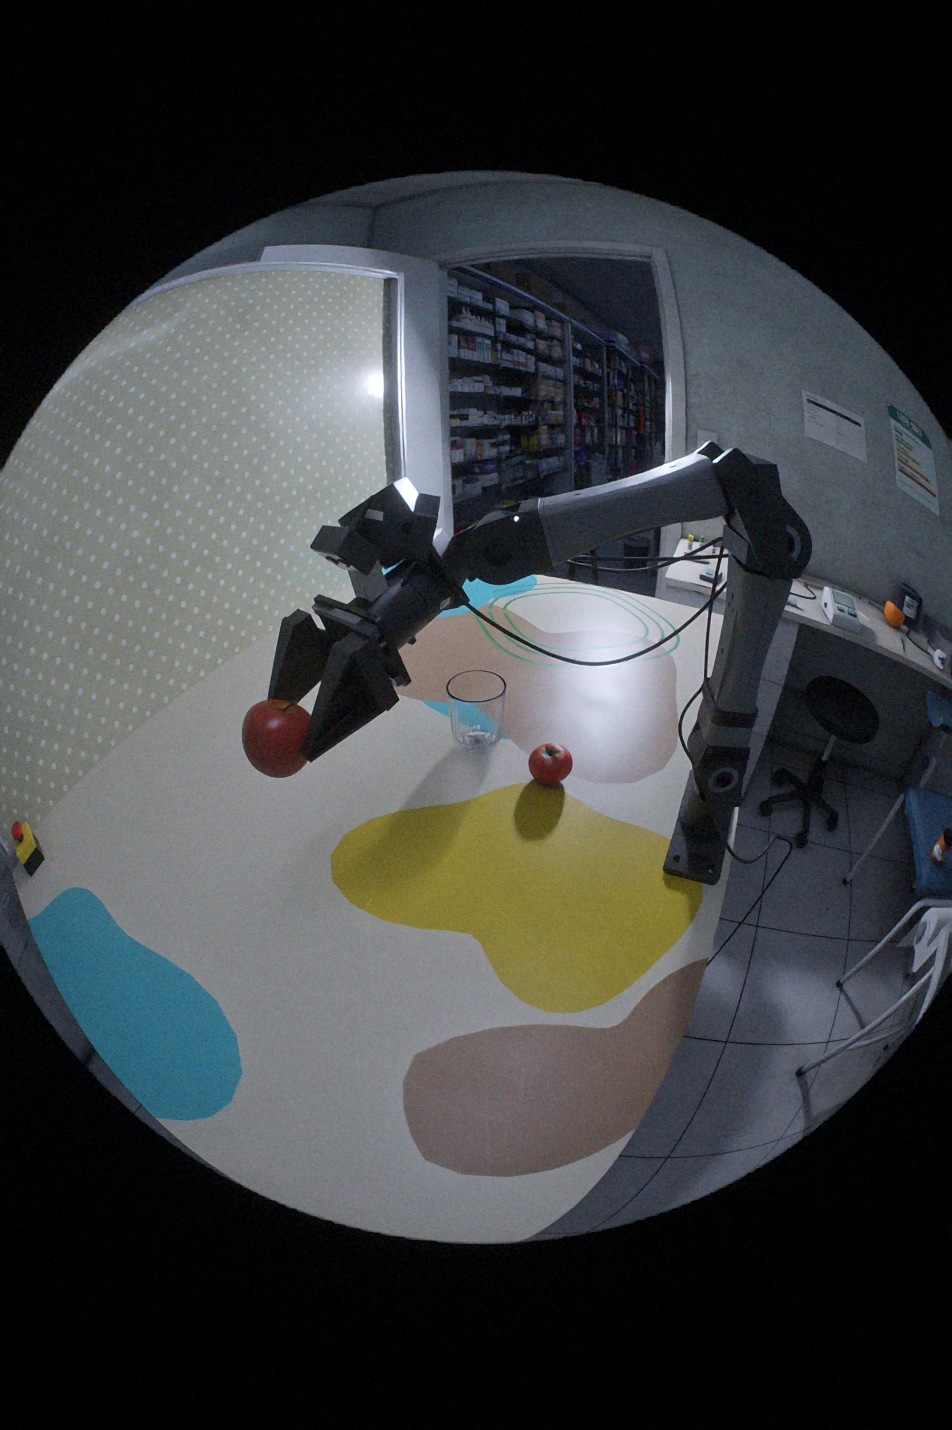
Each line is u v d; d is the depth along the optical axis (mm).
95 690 643
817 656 1488
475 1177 214
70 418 329
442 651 955
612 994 393
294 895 496
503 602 1148
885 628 1056
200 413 651
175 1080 240
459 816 605
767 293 719
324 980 407
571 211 785
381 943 452
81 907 402
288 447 914
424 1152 242
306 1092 288
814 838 1342
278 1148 208
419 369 1505
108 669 666
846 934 974
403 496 385
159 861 510
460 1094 306
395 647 386
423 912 487
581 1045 347
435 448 1786
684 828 555
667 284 954
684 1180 395
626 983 401
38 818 505
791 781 1487
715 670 457
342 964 426
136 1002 315
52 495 396
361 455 1144
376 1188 186
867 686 1403
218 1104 236
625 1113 270
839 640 1401
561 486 3600
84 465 444
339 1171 200
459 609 1119
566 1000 393
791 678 1595
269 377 759
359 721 387
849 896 1094
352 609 384
